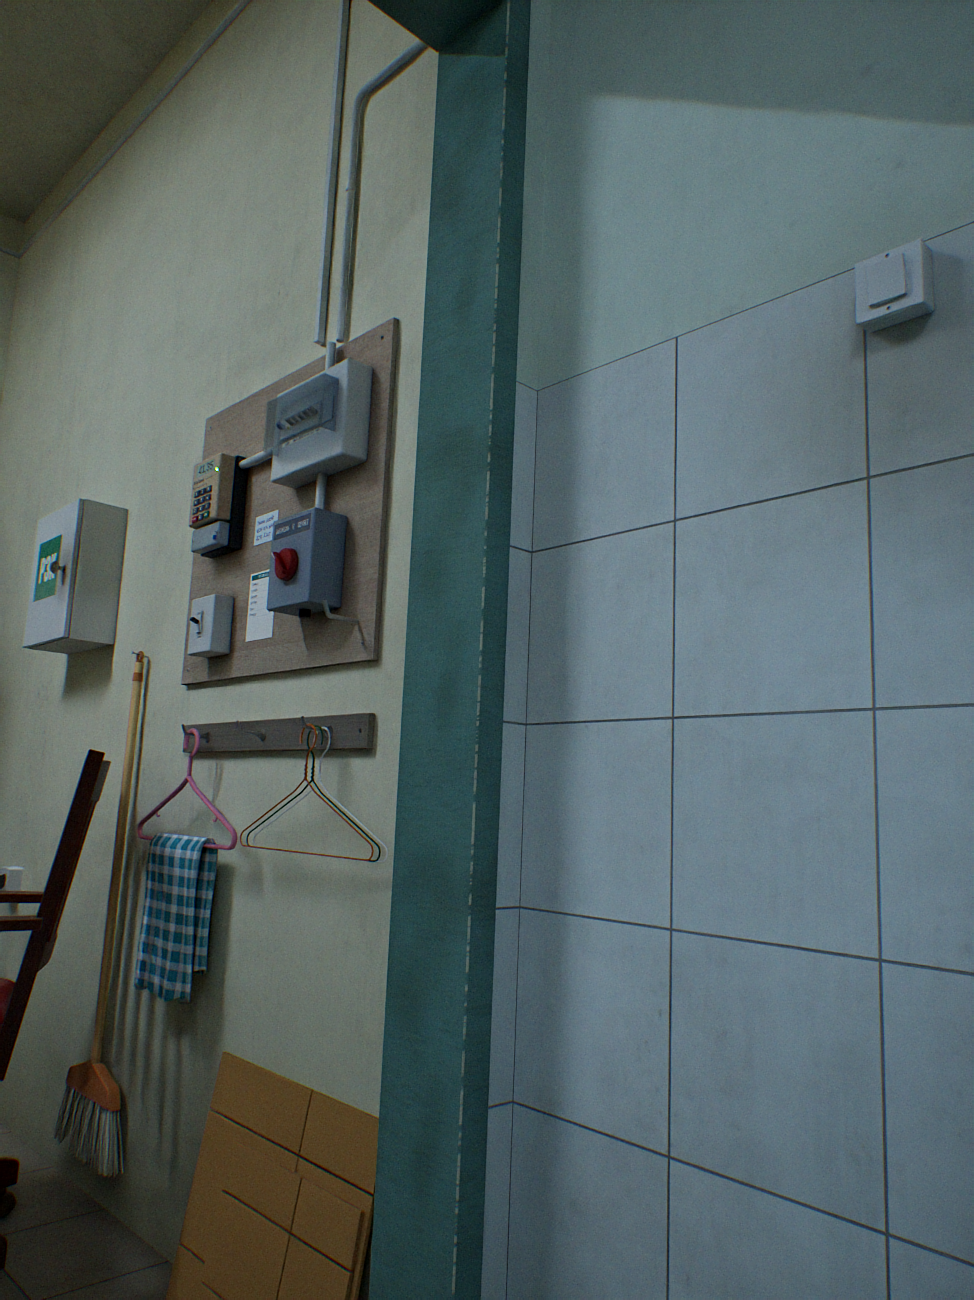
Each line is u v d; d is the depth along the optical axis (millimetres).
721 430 1177
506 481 1353
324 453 1707
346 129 1958
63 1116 2168
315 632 1747
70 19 2669
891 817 959
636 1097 1128
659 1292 1070
